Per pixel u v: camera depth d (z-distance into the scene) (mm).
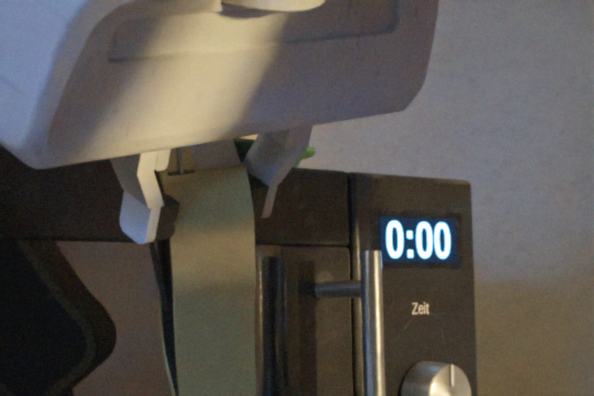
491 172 1174
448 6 1214
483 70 1184
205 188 558
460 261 861
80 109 477
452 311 854
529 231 1144
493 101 1175
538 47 1144
